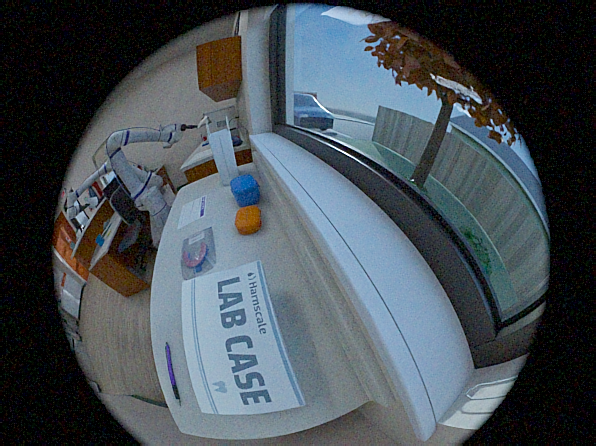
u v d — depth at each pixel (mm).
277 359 134
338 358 191
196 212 385
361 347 159
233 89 535
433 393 54
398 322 103
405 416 78
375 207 191
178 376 141
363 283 126
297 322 226
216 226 347
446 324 94
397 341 94
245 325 154
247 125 619
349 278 130
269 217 363
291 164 266
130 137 239
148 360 607
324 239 155
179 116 1084
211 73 238
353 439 155
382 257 142
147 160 1277
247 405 96
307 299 249
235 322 155
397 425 89
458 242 102
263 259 293
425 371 71
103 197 509
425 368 73
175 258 288
